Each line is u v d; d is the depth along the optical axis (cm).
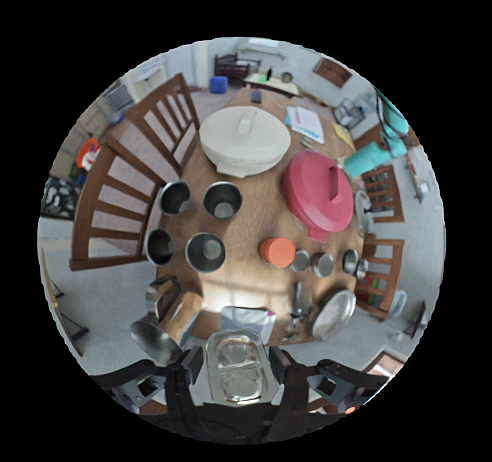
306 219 26.5
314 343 37.2
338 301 33.5
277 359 6.1
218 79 70.4
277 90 68.7
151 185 98.1
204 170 31.2
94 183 15.0
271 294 33.0
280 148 22.2
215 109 104.3
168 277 20.0
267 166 26.4
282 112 34.3
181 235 30.6
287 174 26.0
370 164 23.5
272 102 34.0
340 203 24.3
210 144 21.0
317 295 34.8
